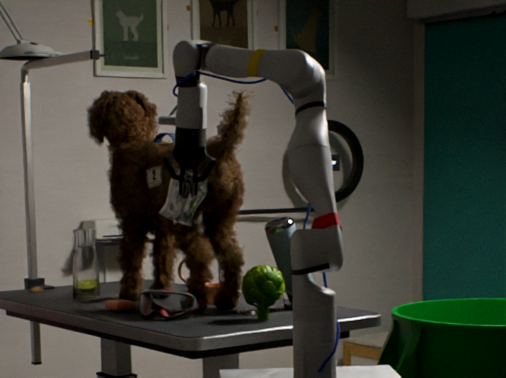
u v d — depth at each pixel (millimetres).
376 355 4840
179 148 2737
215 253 3054
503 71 4826
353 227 5160
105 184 4381
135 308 3046
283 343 2841
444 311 3654
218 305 3056
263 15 4738
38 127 4190
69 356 4368
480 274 5042
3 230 4151
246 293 2821
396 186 5291
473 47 4946
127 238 3214
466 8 4857
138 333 2749
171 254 3304
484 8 4837
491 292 5000
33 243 3643
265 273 2802
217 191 2932
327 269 2349
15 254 4189
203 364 3045
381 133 5200
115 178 3194
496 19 4829
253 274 2810
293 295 2368
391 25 5167
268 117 4810
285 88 2477
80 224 4335
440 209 5198
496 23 4831
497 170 4905
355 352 4947
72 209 4308
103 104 3256
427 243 5286
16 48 3463
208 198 2962
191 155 2743
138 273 3236
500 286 4955
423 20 5121
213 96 4633
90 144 4324
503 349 3095
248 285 2808
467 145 5029
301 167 2391
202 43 2663
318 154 2396
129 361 3458
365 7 5064
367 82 5118
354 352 4952
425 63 5185
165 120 2735
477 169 4996
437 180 5196
